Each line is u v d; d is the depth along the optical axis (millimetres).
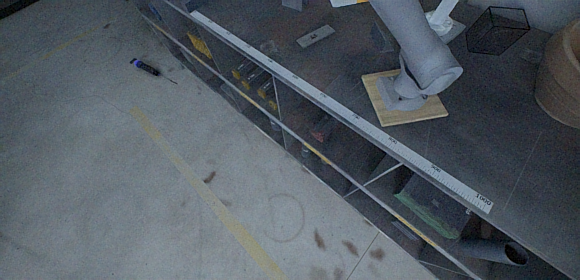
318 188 1256
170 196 1307
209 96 1642
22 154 1537
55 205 1340
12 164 1505
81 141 1547
